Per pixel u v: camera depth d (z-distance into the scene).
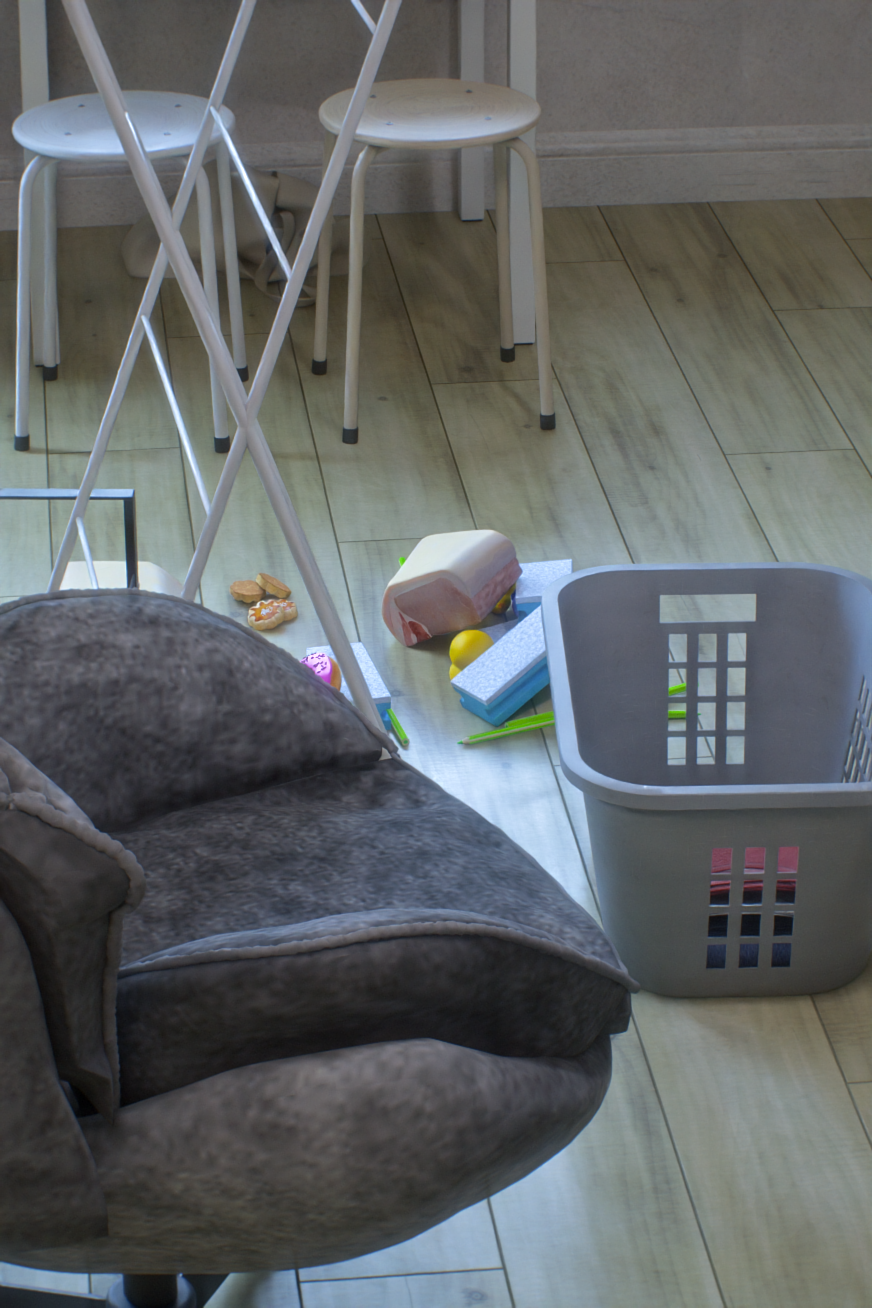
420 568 4.546
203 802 3.274
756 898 3.845
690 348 5.611
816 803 3.655
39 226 5.450
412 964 2.709
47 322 5.449
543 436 5.274
